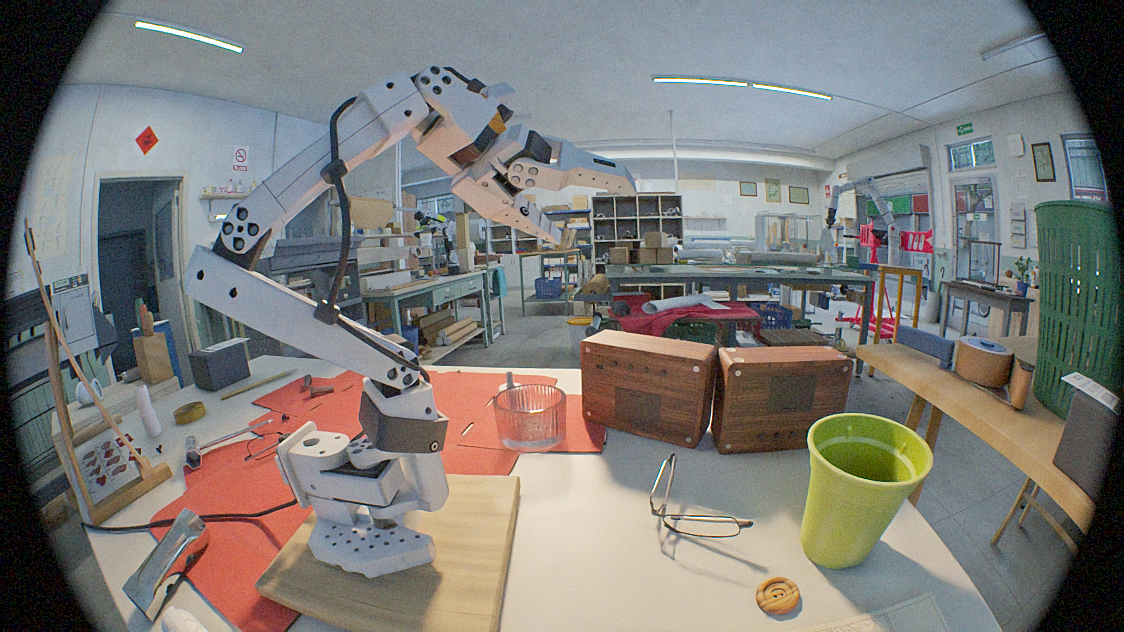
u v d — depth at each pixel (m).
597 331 2.382
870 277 1.921
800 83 3.022
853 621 0.109
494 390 0.522
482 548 0.208
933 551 0.127
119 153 1.014
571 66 3.281
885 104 2.790
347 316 1.930
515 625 0.160
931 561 0.121
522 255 4.892
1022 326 1.080
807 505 0.187
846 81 2.618
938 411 0.413
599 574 0.200
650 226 4.966
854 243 5.648
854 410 1.678
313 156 0.136
